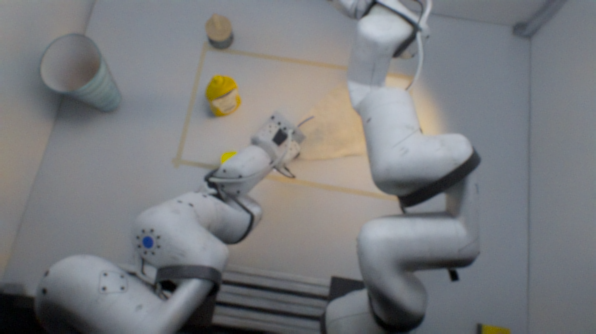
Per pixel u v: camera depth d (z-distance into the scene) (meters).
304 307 1.079
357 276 1.137
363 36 0.674
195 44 1.300
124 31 1.301
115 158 1.194
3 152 1.028
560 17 1.202
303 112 1.256
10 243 1.107
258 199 1.181
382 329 0.673
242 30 1.319
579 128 1.039
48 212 1.147
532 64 1.317
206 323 1.046
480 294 1.138
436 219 0.574
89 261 0.510
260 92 1.267
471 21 1.364
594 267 0.913
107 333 0.480
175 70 1.274
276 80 1.279
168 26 1.312
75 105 1.231
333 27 1.336
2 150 1.024
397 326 0.632
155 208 0.573
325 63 1.301
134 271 0.714
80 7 1.252
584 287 0.934
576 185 1.016
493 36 1.352
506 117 1.279
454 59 1.324
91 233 1.137
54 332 0.524
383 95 0.603
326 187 1.198
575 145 1.044
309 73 1.290
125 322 0.482
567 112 1.098
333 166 1.215
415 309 0.590
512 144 1.257
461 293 1.137
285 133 0.886
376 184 0.569
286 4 1.351
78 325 0.487
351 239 1.163
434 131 1.257
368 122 0.607
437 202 1.201
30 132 1.117
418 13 1.363
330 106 1.263
